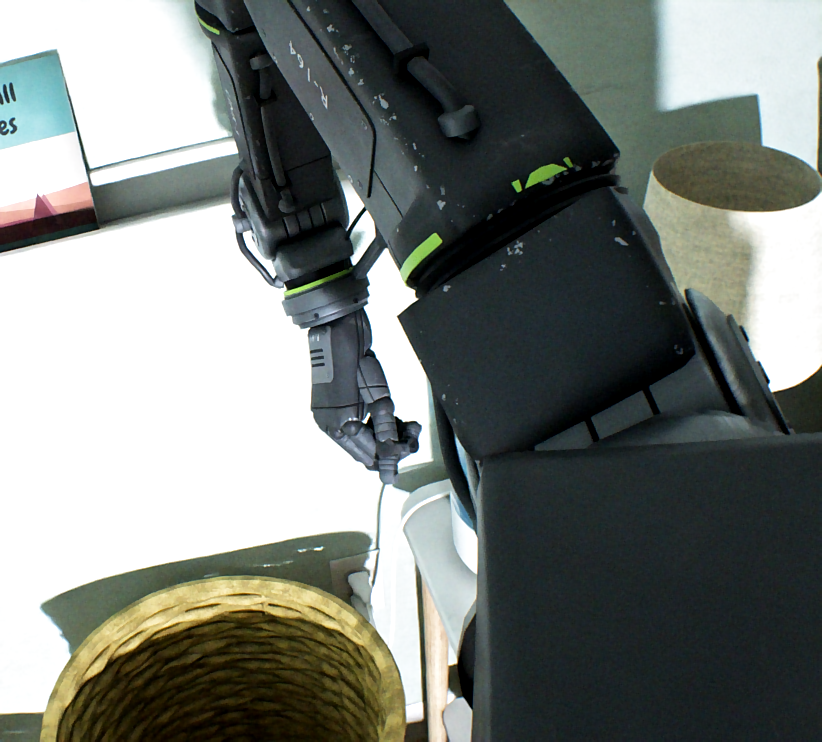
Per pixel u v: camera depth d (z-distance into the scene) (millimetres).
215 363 947
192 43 780
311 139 546
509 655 142
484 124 268
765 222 660
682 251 720
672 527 155
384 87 280
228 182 836
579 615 144
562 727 126
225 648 1078
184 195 838
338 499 1057
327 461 1026
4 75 764
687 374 224
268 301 916
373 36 287
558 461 179
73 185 788
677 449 173
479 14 285
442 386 265
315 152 556
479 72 276
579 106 267
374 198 327
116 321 912
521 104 269
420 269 287
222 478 1025
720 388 218
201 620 1055
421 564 909
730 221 675
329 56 302
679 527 154
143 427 980
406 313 272
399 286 920
